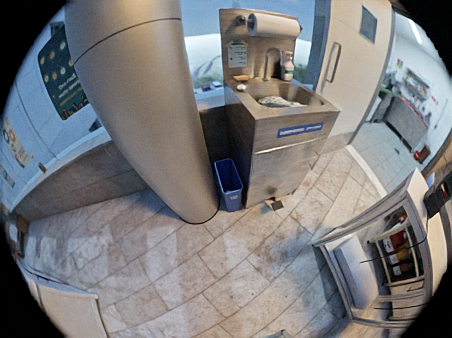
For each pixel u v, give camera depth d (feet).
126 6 0.320
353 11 0.822
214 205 3.490
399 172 4.186
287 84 2.280
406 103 4.194
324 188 4.091
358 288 1.553
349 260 2.037
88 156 2.495
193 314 2.141
